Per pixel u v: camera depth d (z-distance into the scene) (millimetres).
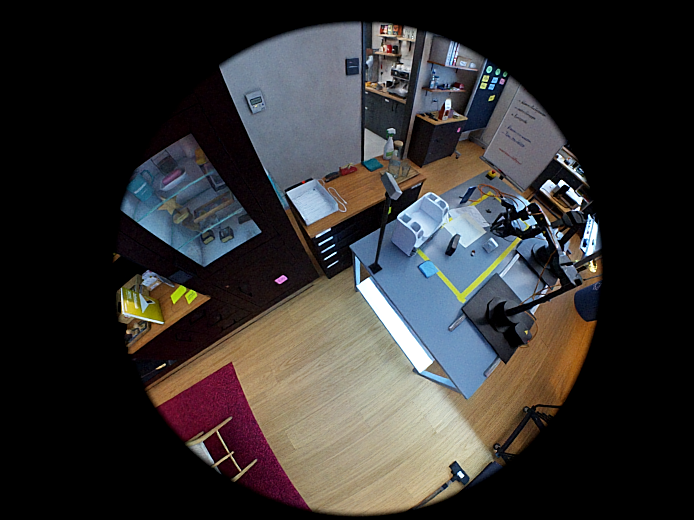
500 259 996
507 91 2168
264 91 1149
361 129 2030
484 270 963
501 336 766
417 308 873
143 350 780
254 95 1106
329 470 1106
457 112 2615
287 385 1434
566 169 1897
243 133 449
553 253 501
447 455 1128
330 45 1073
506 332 765
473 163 2972
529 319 794
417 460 1130
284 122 1476
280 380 1451
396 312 1509
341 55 1191
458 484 988
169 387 1325
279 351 1570
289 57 1019
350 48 1164
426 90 1956
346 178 1319
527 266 972
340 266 1715
